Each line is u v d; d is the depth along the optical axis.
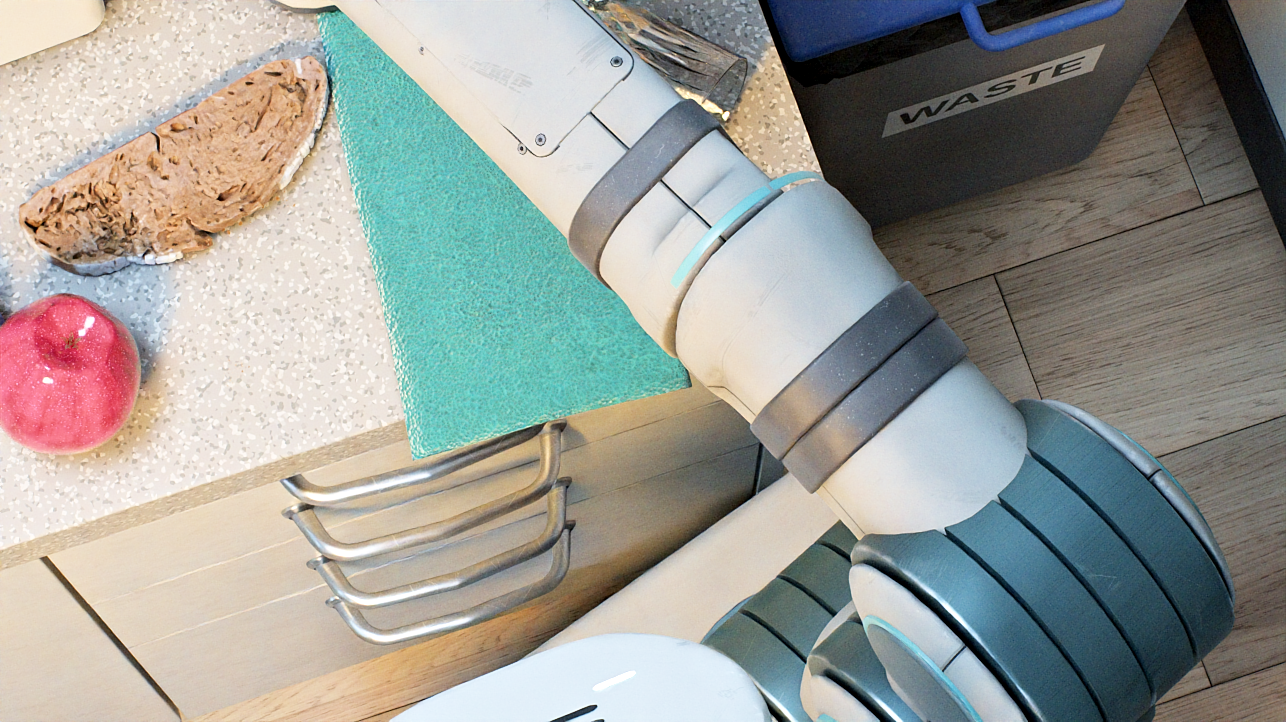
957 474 0.973
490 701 0.836
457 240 1.604
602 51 1.025
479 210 1.609
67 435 1.523
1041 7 2.108
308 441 1.578
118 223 1.600
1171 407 2.517
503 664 2.466
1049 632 0.954
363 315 1.597
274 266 1.605
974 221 2.564
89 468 1.576
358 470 1.799
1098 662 0.958
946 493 0.972
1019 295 2.546
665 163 1.005
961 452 0.975
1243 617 2.467
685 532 2.252
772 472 2.159
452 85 1.045
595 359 1.584
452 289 1.596
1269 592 2.472
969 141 2.391
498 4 1.040
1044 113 2.384
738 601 1.555
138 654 2.054
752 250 0.978
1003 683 0.960
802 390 0.979
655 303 1.001
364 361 1.590
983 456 0.975
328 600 2.082
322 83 1.617
